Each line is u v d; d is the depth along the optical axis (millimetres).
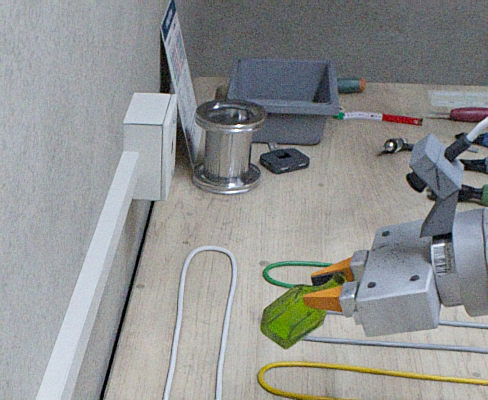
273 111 1313
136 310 1017
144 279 1069
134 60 966
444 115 1429
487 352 929
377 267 675
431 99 1481
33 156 551
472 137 613
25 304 565
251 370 923
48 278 627
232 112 1244
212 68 2164
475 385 891
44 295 619
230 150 1212
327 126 1410
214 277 1067
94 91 741
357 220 1166
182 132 1410
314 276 730
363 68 2096
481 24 1992
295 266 1081
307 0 2032
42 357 630
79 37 659
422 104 1468
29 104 529
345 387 896
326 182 1256
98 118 772
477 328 968
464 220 638
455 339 953
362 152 1330
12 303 532
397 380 902
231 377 915
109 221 818
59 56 598
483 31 2000
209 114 1231
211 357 942
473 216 637
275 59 1458
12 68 485
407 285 636
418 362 924
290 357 938
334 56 2093
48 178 598
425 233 648
